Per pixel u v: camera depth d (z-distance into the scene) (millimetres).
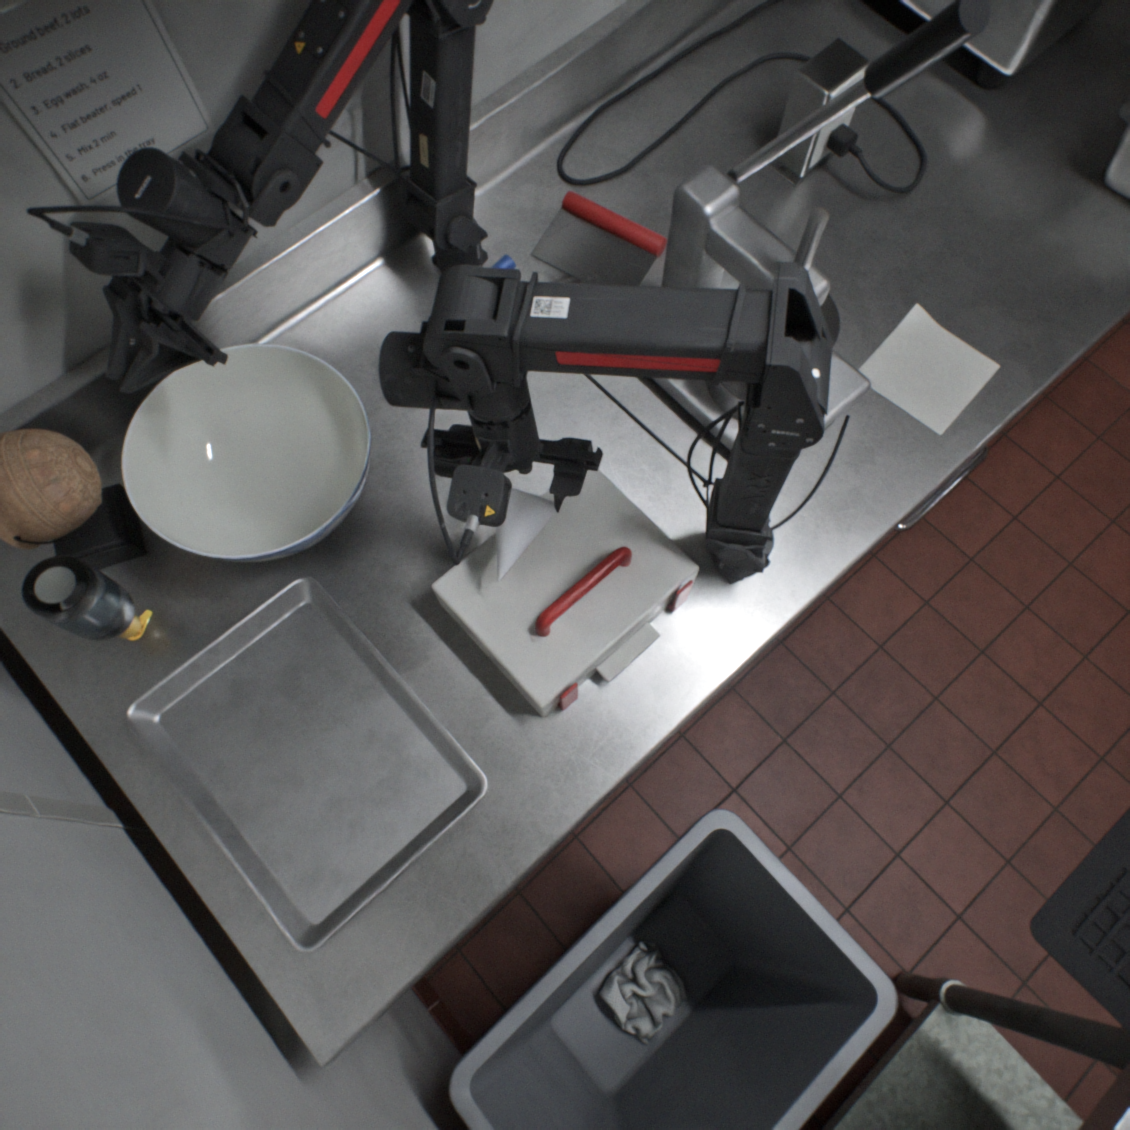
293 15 891
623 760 954
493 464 768
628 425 1096
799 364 603
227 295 1044
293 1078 900
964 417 1100
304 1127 846
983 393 1112
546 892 1756
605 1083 1643
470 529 742
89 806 949
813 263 1179
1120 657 1924
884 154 1241
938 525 2029
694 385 1076
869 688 1898
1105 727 1873
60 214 873
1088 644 1934
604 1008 1684
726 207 928
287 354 1014
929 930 1737
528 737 963
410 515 1053
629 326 628
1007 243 1189
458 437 828
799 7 1333
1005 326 1145
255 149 814
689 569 965
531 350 650
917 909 1749
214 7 836
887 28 1318
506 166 1223
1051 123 1257
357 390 1111
